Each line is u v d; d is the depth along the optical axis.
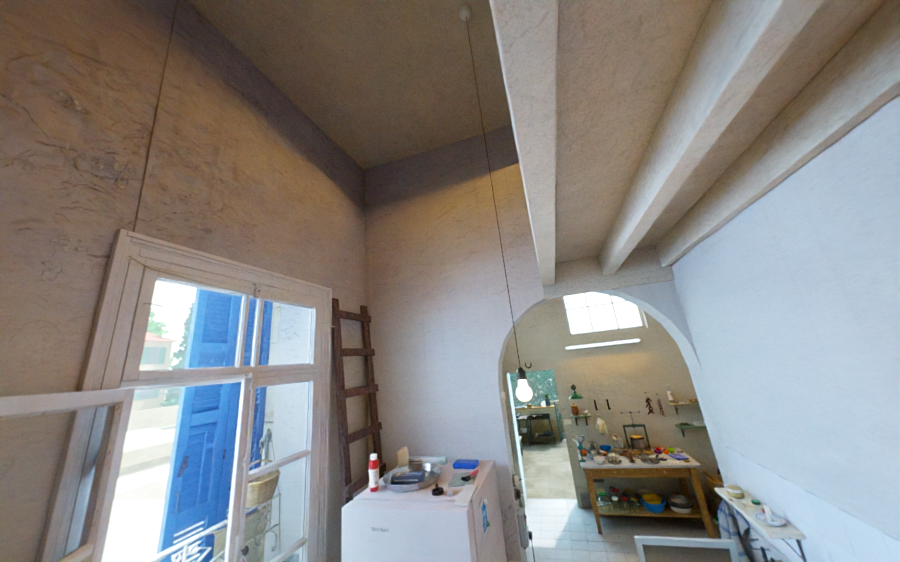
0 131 0.950
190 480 1.637
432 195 2.805
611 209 1.483
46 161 1.033
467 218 2.636
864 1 0.638
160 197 1.336
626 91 0.801
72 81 1.128
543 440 8.566
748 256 1.281
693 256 1.728
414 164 2.958
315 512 1.815
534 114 0.631
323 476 1.906
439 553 1.381
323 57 1.987
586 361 5.237
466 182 2.729
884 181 0.750
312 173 2.350
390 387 2.469
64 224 1.044
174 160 1.418
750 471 1.551
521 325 5.715
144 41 1.392
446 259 2.600
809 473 1.169
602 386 5.073
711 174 1.259
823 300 0.974
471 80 2.262
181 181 1.436
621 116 0.887
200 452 1.713
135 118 1.307
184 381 1.298
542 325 5.601
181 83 1.513
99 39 1.228
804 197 0.973
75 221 1.073
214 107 1.658
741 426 1.568
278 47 1.899
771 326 1.224
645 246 2.110
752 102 0.887
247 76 1.909
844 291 0.901
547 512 4.735
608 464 4.198
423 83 2.245
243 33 1.803
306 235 2.153
